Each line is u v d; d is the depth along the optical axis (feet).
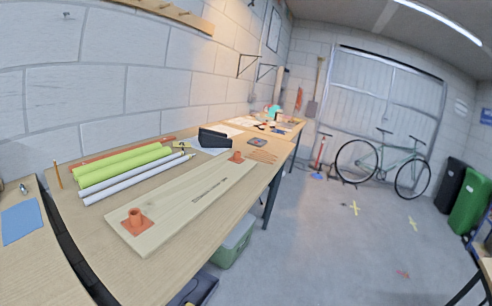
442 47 4.414
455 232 3.739
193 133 3.512
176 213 1.357
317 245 4.184
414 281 2.496
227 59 4.394
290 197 6.341
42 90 1.117
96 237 0.911
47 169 1.311
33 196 0.890
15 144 0.886
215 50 3.846
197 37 3.197
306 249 4.037
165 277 0.836
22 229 0.553
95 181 1.392
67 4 0.980
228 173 2.166
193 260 1.012
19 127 0.918
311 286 2.967
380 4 4.367
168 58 2.763
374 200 6.635
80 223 0.950
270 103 8.778
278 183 4.146
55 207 1.446
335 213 5.632
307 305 2.518
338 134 9.338
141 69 2.364
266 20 5.727
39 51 0.924
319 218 5.320
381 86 7.737
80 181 1.244
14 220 0.547
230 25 4.003
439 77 5.812
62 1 0.902
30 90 0.968
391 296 2.322
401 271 2.951
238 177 2.114
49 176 1.233
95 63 1.671
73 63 1.394
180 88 3.269
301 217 5.304
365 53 7.667
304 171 8.684
